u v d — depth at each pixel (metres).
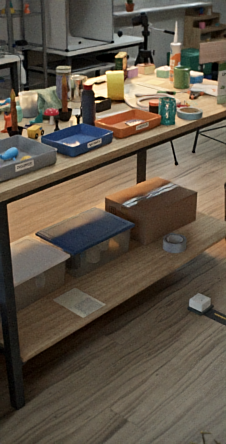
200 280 2.931
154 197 2.913
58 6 4.296
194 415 2.110
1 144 1.976
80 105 2.516
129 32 5.456
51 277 2.558
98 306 2.360
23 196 1.855
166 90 2.644
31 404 2.169
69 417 2.109
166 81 2.903
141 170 3.348
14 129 2.098
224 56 4.382
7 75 4.632
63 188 3.964
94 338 2.525
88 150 1.994
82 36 4.922
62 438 2.018
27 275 2.294
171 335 2.538
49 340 2.167
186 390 2.229
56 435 2.030
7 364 2.066
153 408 2.146
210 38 6.582
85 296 2.425
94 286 2.492
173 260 2.679
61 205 3.725
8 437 2.021
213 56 4.320
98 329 2.582
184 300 2.776
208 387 2.242
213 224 2.997
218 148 4.657
